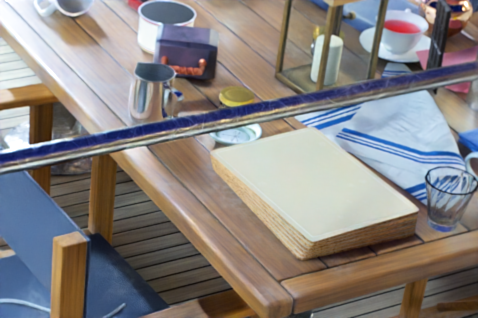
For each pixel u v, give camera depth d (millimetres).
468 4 2785
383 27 2513
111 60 2604
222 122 1574
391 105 2562
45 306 2439
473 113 2573
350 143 2433
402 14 2753
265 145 2330
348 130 2470
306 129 2389
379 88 1671
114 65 2588
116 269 2550
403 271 2140
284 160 2296
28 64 2611
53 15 2735
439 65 2584
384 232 2185
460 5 2767
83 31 2690
